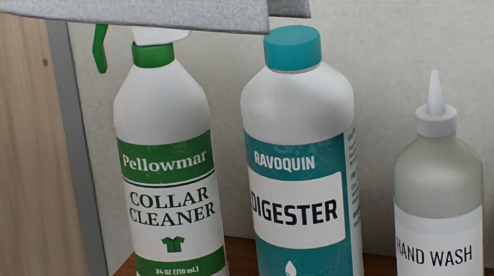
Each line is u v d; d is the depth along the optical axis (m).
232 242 1.163
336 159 0.968
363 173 1.091
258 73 0.982
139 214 1.054
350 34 1.039
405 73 1.035
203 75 1.110
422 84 1.033
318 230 0.985
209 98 1.118
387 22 1.021
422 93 1.037
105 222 1.226
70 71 1.160
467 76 1.015
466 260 0.963
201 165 1.036
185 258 1.063
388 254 1.117
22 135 1.218
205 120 1.027
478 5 0.986
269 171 0.972
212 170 1.049
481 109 1.023
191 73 1.114
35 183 1.238
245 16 0.699
